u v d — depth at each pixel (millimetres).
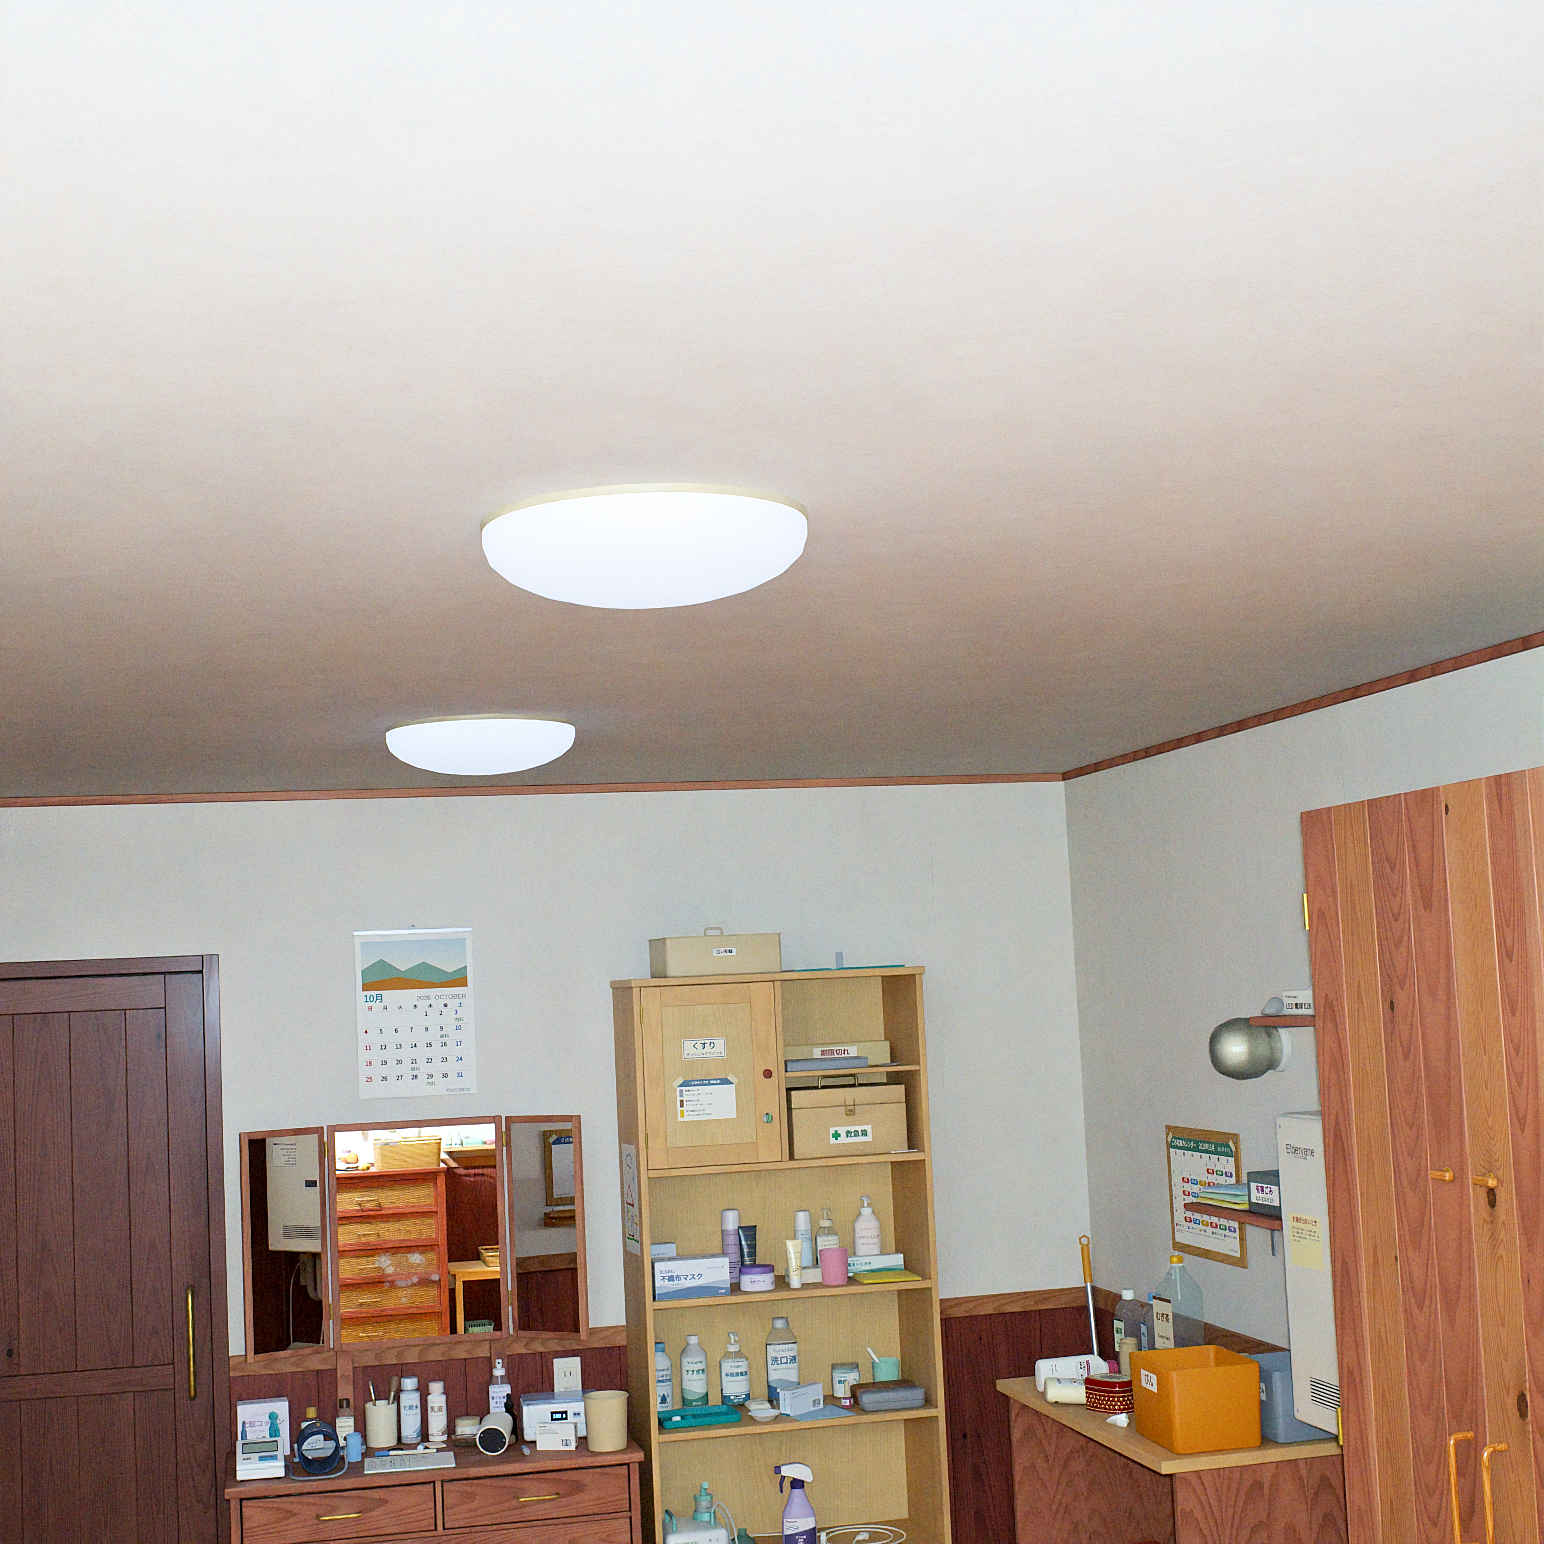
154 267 1578
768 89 1316
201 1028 5464
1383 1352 3364
